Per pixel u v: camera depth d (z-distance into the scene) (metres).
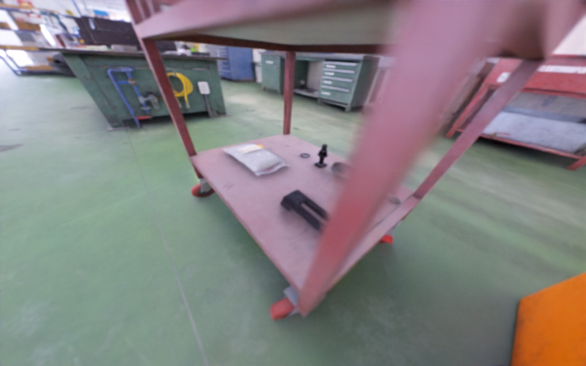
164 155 1.213
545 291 0.495
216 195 0.899
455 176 1.192
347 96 2.412
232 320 0.479
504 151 1.622
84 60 1.248
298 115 2.275
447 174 1.209
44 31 1.233
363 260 0.646
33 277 0.539
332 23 0.268
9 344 0.418
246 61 4.626
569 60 1.184
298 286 0.335
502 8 0.052
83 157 1.134
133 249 0.632
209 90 1.818
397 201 0.545
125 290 0.524
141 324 0.461
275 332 0.463
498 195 1.035
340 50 0.575
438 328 0.489
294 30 0.357
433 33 0.064
